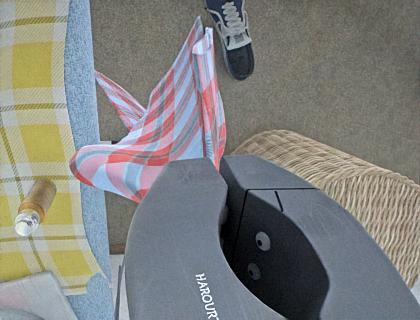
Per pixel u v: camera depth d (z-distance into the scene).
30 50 0.286
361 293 0.084
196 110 0.239
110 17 0.987
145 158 0.249
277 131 1.131
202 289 0.084
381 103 1.164
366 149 1.238
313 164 0.811
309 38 1.053
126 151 0.267
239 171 0.124
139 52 1.036
